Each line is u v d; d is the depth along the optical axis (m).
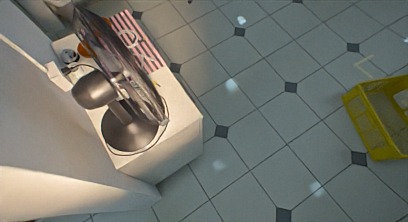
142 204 1.495
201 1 2.602
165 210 1.768
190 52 2.338
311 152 1.938
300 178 1.858
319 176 1.864
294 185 1.837
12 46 0.758
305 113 2.074
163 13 2.535
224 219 1.743
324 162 1.907
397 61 2.275
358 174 1.872
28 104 0.599
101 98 0.719
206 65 2.277
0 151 0.412
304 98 2.132
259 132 2.006
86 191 0.704
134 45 1.247
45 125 0.612
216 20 2.497
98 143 0.981
